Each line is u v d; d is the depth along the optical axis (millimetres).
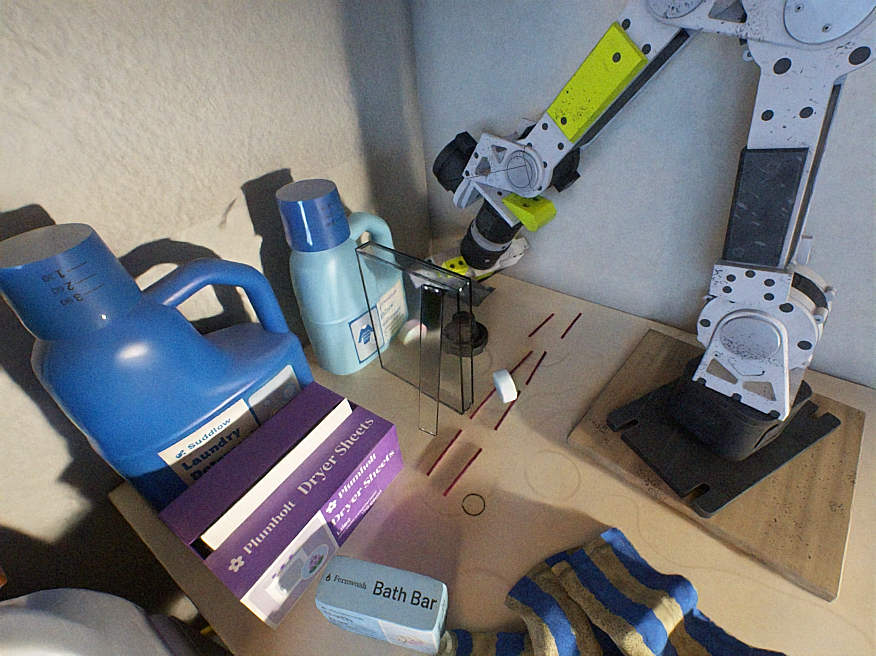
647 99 462
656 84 449
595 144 520
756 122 275
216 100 401
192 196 412
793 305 313
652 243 547
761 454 406
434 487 424
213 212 435
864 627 315
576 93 342
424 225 753
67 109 318
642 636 292
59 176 327
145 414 326
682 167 479
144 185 376
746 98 413
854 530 369
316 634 332
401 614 285
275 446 385
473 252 554
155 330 320
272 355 416
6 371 340
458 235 740
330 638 329
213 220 437
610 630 297
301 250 444
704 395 399
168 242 408
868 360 478
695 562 357
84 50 315
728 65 407
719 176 463
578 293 660
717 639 311
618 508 397
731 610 328
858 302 453
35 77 299
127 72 340
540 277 686
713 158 457
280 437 393
